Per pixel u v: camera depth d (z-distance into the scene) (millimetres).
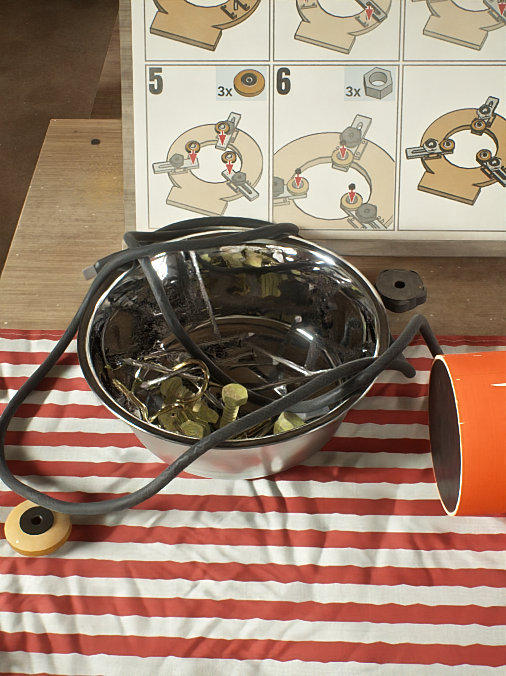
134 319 790
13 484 710
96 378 701
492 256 861
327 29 843
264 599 663
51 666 635
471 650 635
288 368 798
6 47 2919
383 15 838
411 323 701
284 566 680
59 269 888
